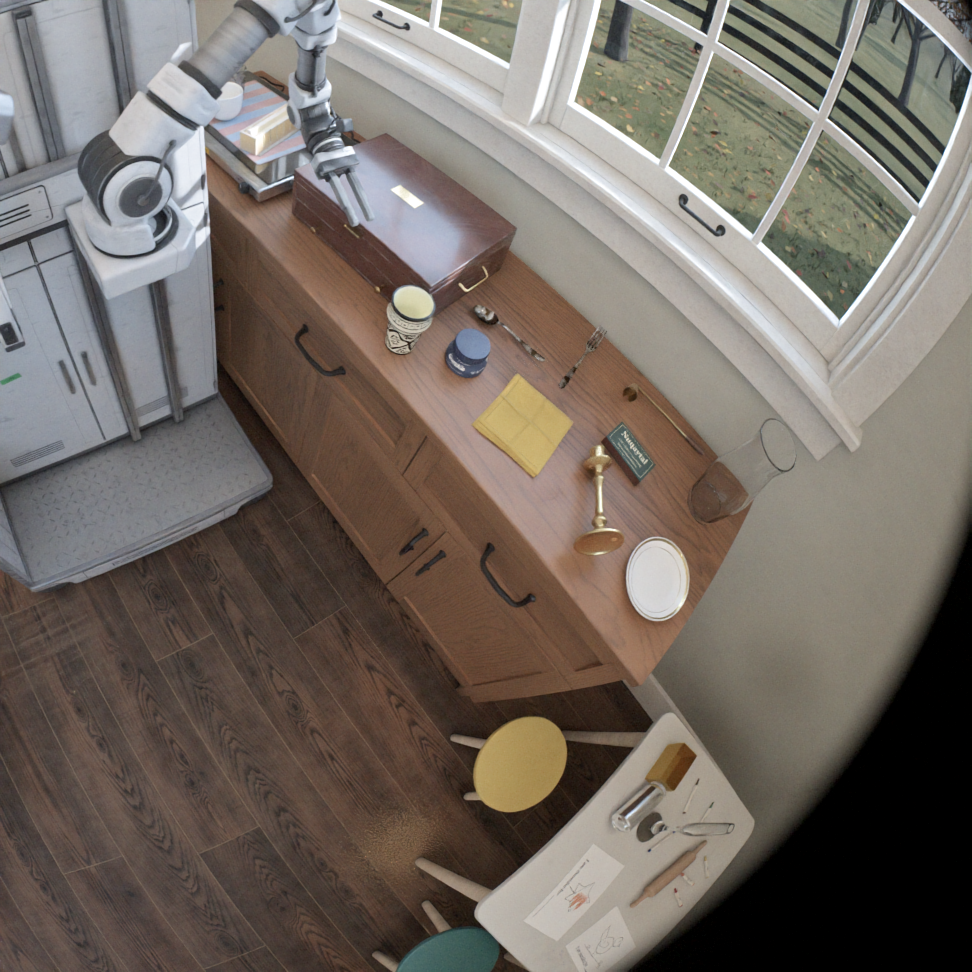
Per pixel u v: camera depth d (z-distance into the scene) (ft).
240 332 5.196
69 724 3.820
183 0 2.772
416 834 2.688
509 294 3.351
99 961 1.964
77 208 3.089
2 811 3.137
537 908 1.167
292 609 4.507
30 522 4.820
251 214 4.107
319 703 3.811
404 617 4.273
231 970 1.863
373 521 4.030
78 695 4.030
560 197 3.034
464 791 2.892
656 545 1.950
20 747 3.634
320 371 3.590
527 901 1.246
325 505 5.228
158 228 2.911
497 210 3.684
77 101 2.909
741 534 2.047
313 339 3.874
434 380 2.980
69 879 2.651
